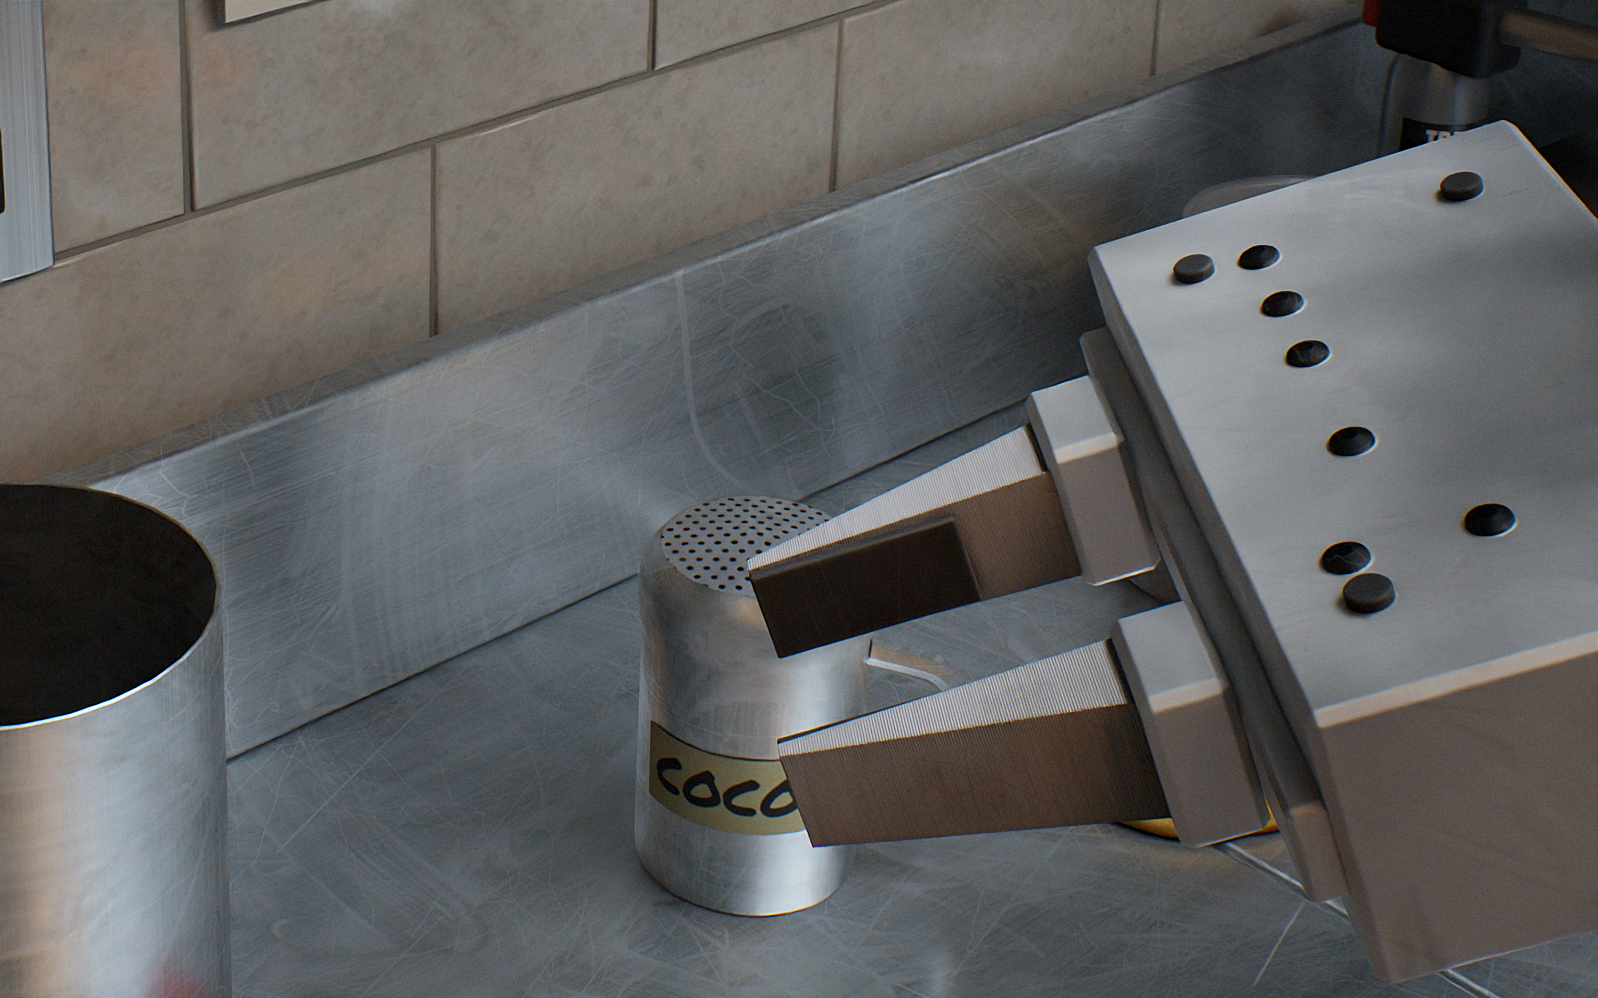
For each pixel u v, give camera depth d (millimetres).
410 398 922
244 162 886
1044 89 1152
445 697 950
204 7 859
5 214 826
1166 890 852
